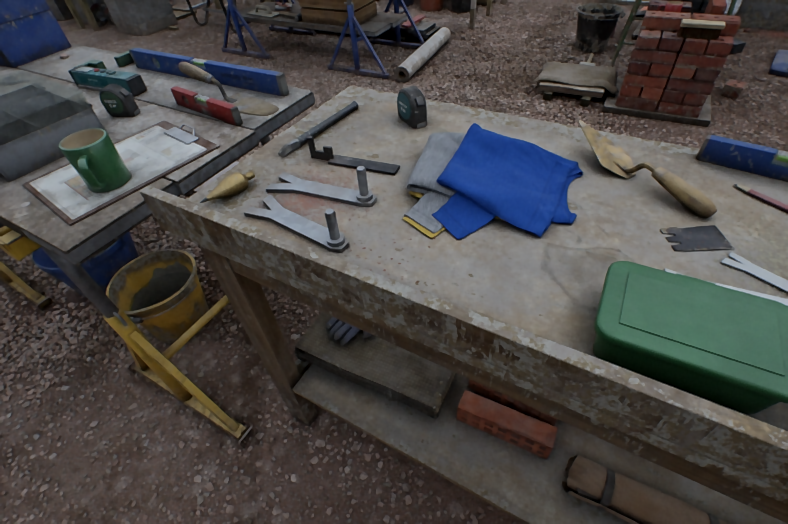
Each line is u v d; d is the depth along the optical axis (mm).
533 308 527
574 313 518
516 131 842
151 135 952
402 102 867
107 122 1025
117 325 1021
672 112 2362
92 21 4443
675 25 2188
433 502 1096
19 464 1238
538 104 2653
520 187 663
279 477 1165
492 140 725
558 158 729
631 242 599
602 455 923
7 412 1362
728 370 384
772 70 2715
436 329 486
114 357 1488
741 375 380
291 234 660
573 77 2636
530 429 909
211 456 1217
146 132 964
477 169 698
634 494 805
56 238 711
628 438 487
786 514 434
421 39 3420
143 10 4188
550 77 2637
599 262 575
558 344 420
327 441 1226
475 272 577
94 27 4491
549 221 624
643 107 2413
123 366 1457
